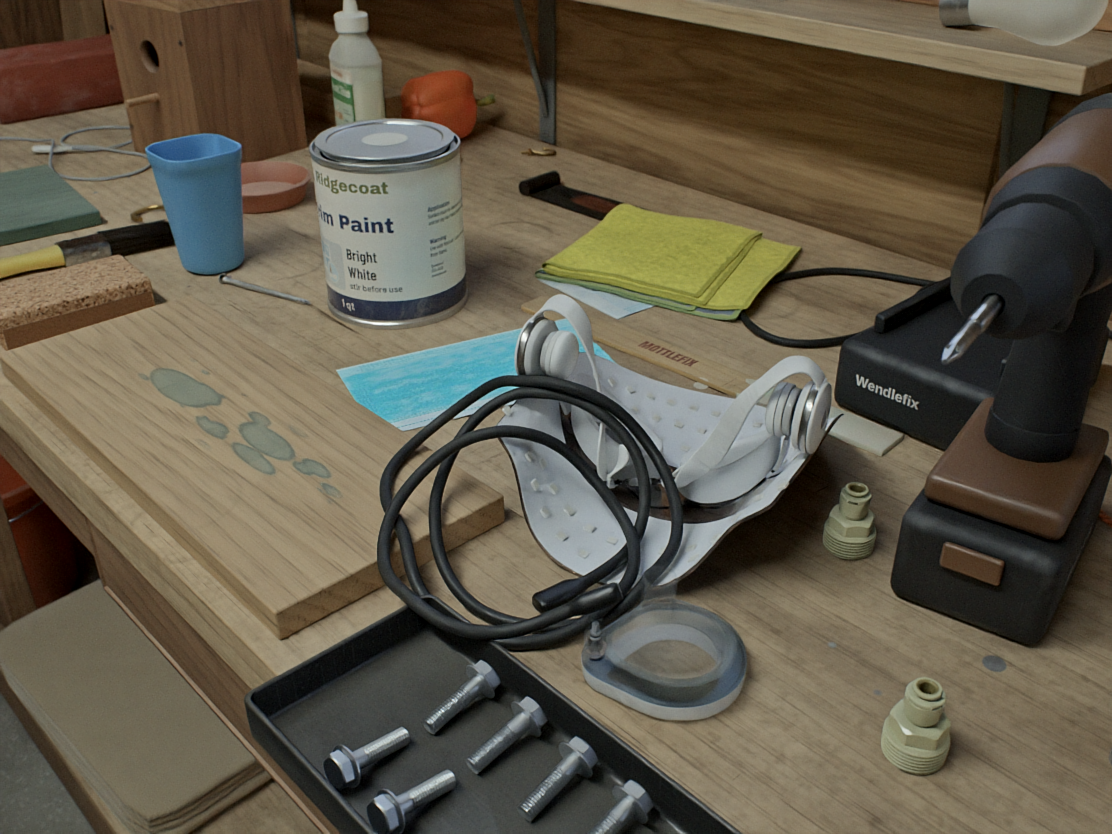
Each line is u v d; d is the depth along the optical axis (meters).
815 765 0.450
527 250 0.934
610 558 0.551
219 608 0.535
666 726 0.468
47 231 0.961
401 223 0.763
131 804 1.222
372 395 0.715
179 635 0.678
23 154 1.172
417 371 0.742
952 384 0.634
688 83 1.035
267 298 0.850
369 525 0.563
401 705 0.475
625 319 0.816
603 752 0.442
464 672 0.492
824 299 0.846
